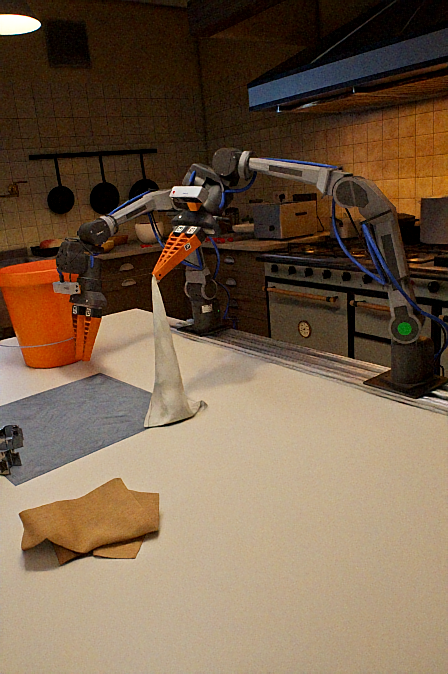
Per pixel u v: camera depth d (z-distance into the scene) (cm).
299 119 354.2
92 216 399.1
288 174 107.3
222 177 113.8
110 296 349.8
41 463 95.3
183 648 54.3
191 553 68.5
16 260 363.5
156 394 113.0
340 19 309.2
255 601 59.6
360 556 65.1
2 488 88.2
